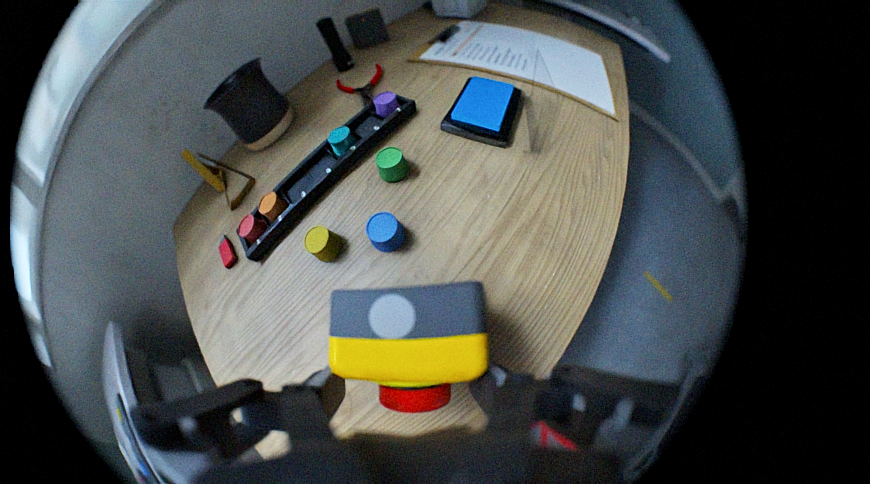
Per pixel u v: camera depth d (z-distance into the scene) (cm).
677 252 42.1
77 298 14.7
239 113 25.2
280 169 27.6
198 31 20.5
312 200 22.7
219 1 19.3
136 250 29.1
